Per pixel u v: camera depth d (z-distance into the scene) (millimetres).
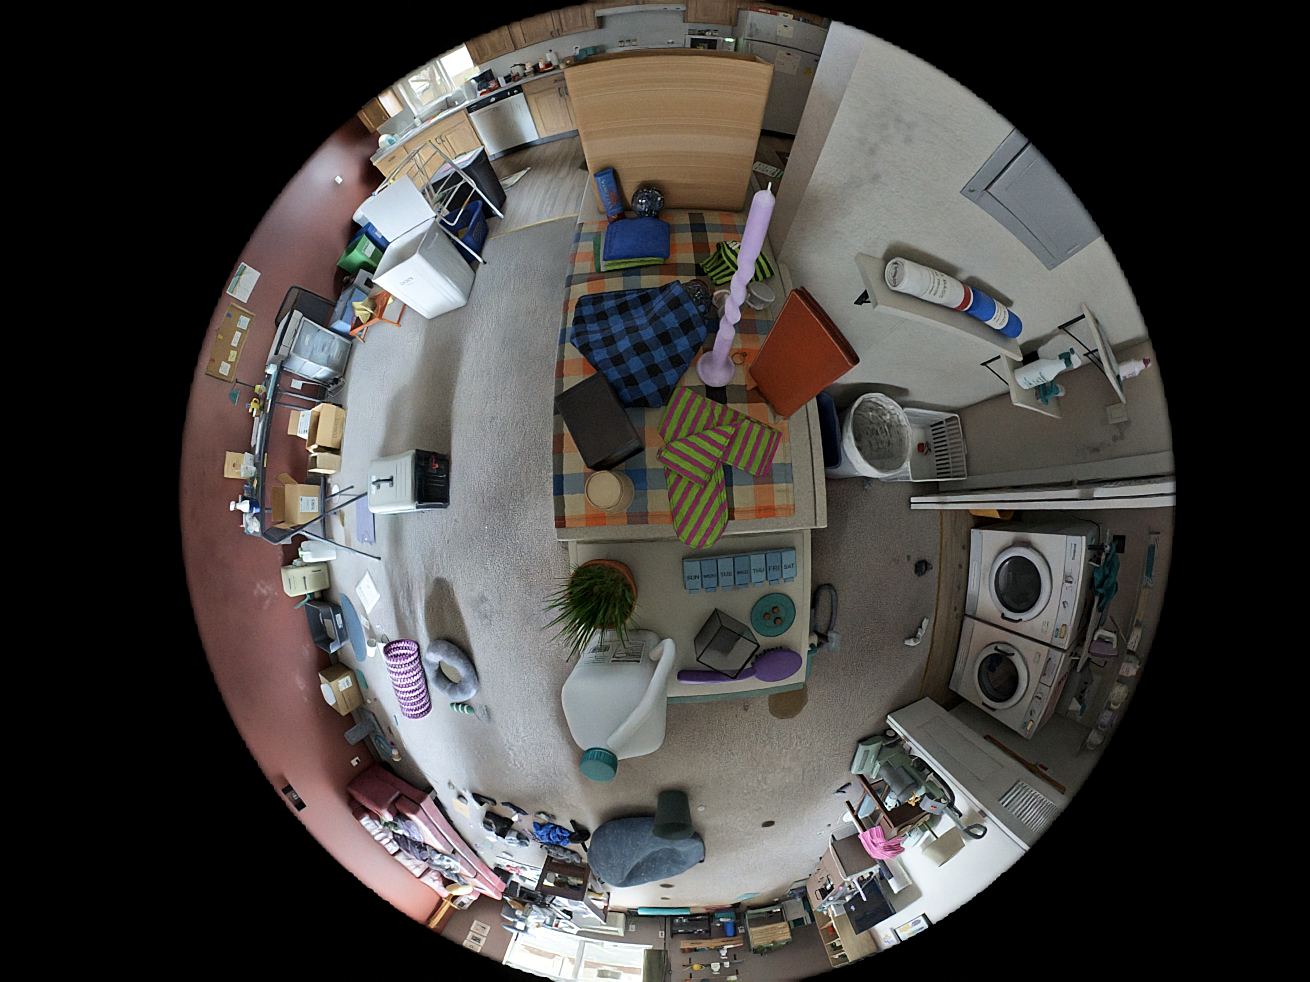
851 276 423
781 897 1148
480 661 1280
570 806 1237
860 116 105
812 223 314
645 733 293
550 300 1356
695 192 375
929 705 1170
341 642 1161
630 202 397
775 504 397
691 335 368
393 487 1024
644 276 404
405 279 931
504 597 1296
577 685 316
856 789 1243
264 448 595
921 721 1074
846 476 1170
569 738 1265
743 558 467
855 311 535
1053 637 561
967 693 1070
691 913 1133
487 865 1148
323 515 853
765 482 398
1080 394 369
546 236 1378
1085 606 450
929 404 1105
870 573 1307
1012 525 1116
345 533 1297
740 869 1200
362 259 1125
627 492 364
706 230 415
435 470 1192
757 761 1263
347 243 967
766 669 453
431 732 1248
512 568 1302
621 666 355
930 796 654
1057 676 445
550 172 1415
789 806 1242
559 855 1135
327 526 1298
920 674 1282
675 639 488
